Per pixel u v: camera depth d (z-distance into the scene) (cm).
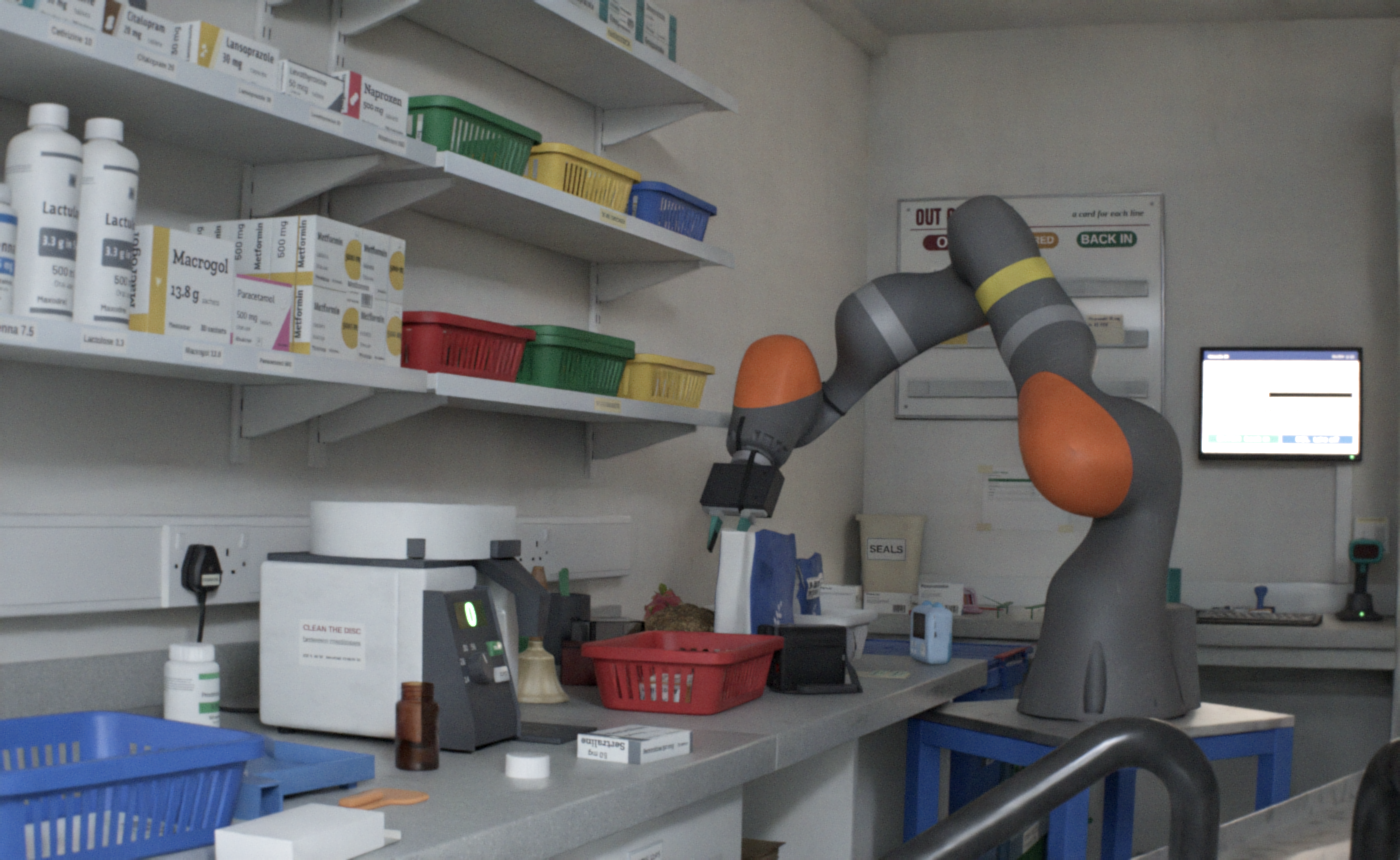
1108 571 232.1
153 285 153.3
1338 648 334.9
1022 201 407.7
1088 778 92.1
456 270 244.1
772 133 362.2
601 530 278.2
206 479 192.2
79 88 155.6
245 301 166.7
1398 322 374.6
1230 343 389.7
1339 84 381.3
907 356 263.2
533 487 266.3
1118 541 235.4
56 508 168.6
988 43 414.4
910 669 250.2
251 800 120.9
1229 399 381.2
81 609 165.9
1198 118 394.2
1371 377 376.6
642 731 163.2
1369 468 376.0
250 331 167.6
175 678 156.8
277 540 197.8
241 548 189.9
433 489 239.0
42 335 137.1
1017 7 392.8
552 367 231.2
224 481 195.4
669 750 160.9
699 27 325.2
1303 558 381.0
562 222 240.3
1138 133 399.6
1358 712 374.2
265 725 171.0
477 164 205.2
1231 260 390.2
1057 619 234.5
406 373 191.4
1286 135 386.0
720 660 190.6
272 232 177.9
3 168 160.1
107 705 172.6
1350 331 378.9
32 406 165.2
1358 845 86.2
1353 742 374.3
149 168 181.5
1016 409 406.3
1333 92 381.8
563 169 232.7
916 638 262.1
